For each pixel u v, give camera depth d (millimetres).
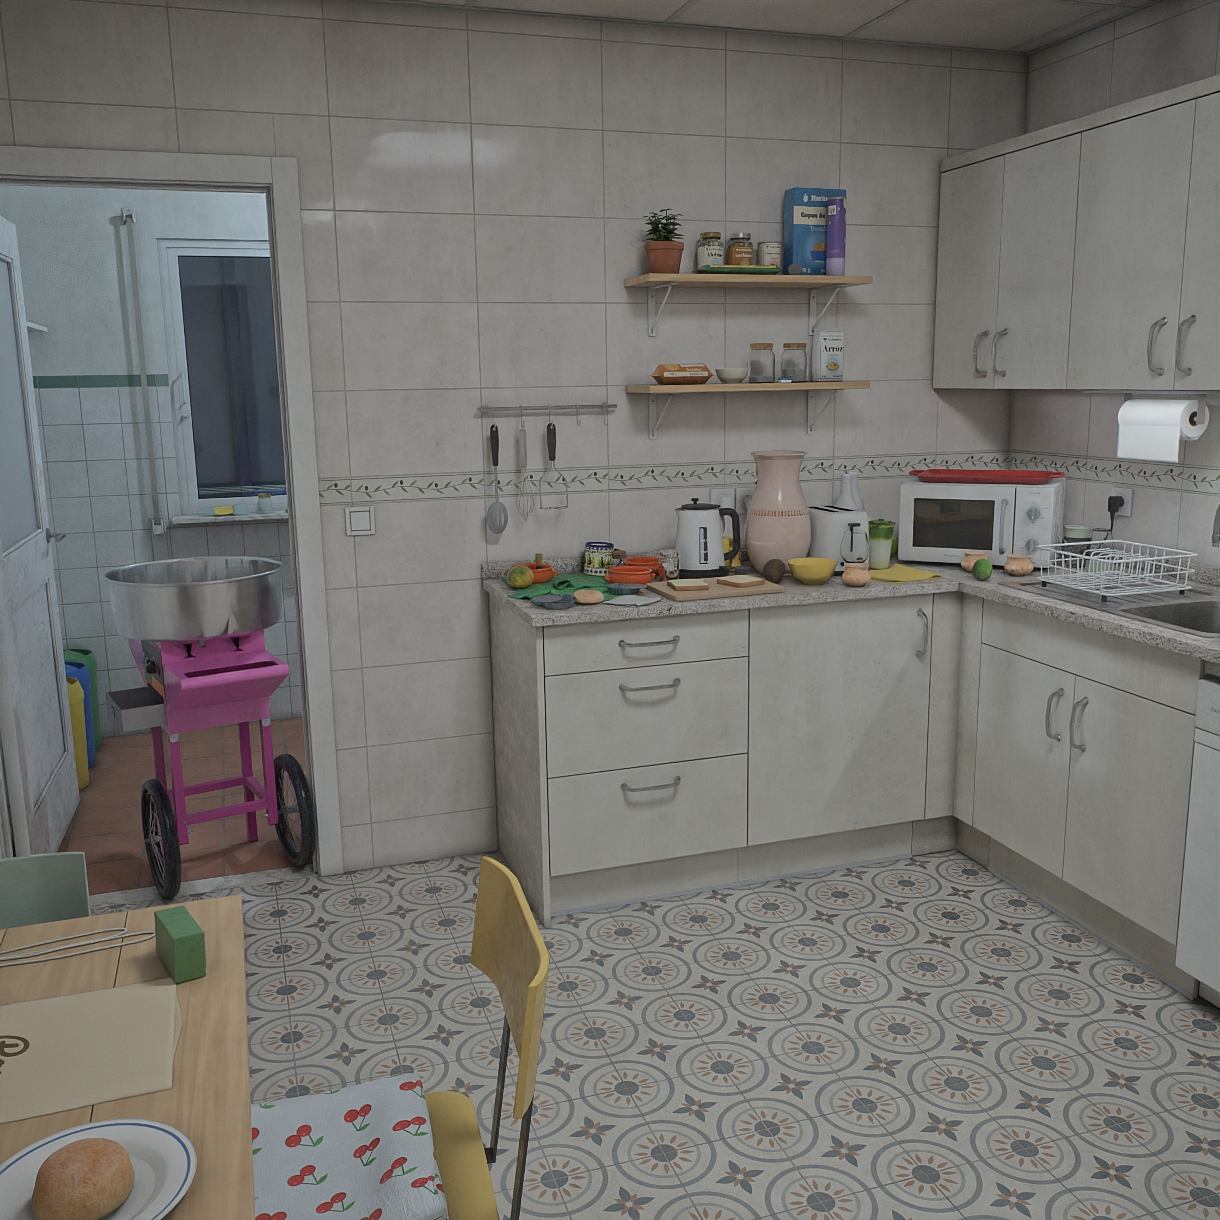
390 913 3316
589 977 2944
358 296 3303
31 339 4654
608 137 3445
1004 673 3284
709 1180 2195
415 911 3326
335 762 3517
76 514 4822
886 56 3676
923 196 3805
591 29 3373
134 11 3001
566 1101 2442
